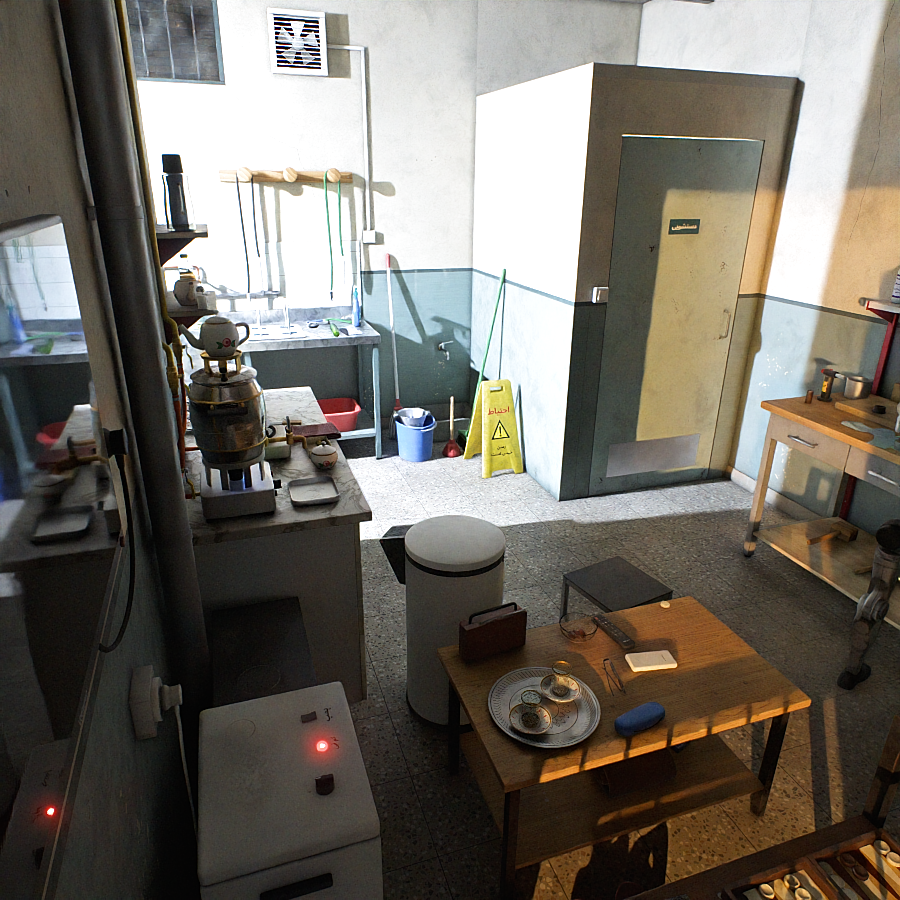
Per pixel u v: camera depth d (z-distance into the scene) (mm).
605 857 1963
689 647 2104
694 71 3427
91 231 1255
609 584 2537
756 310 4094
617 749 1723
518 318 4398
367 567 3413
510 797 1682
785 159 3765
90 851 776
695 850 1987
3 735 373
